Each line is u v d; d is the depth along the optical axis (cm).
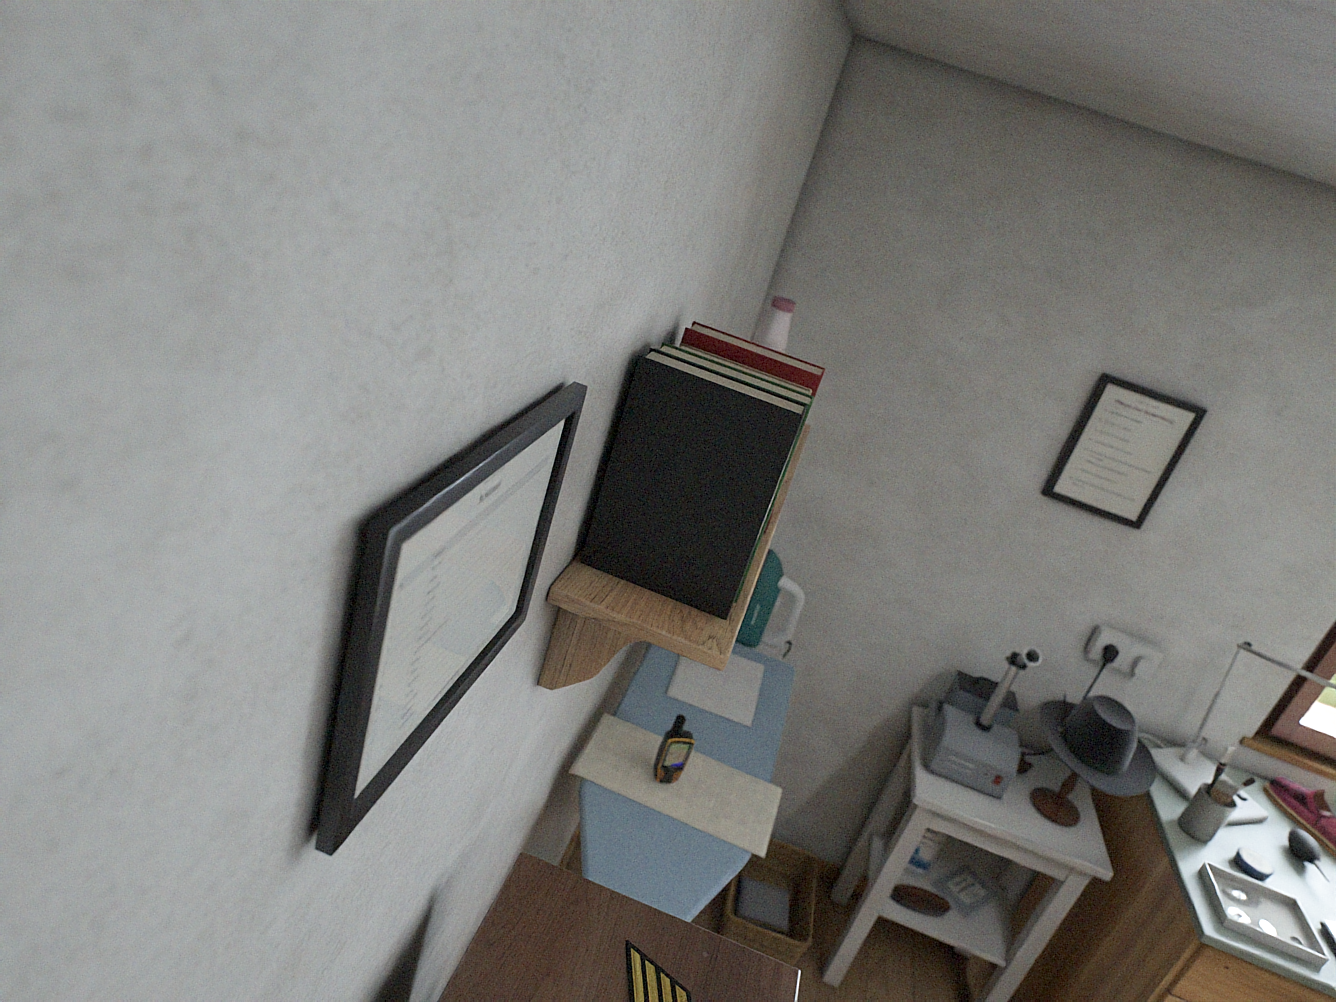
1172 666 236.2
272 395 37.0
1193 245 200.7
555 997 93.5
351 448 45.3
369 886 77.5
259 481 38.4
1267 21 82.9
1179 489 220.0
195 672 39.0
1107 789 209.2
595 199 68.1
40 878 34.0
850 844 280.4
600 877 152.6
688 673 212.0
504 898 102.3
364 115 35.9
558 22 50.1
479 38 42.4
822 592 252.3
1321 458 210.0
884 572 245.9
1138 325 209.2
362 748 56.6
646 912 106.3
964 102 201.4
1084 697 238.5
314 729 53.7
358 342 42.1
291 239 34.4
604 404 96.9
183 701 38.9
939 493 234.5
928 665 252.6
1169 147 195.2
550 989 94.2
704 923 257.3
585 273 72.7
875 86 204.5
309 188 34.3
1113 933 214.2
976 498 232.7
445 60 40.2
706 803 175.6
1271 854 209.2
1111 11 98.7
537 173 55.3
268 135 31.0
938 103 202.7
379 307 42.8
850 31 192.8
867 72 203.8
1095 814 234.1
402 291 44.4
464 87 42.8
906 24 159.5
